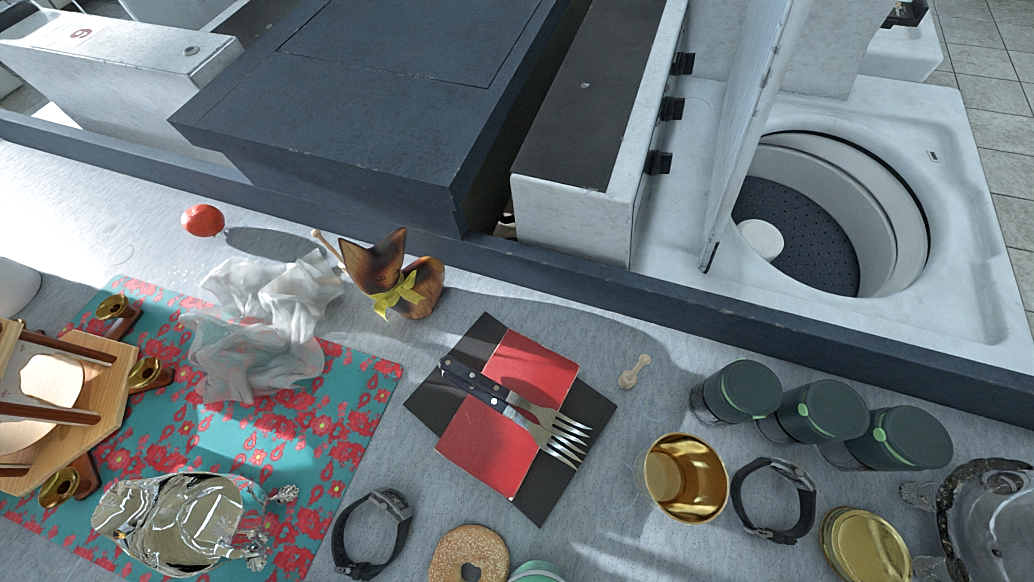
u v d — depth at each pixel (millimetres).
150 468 465
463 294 564
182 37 536
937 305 529
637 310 512
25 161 751
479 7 553
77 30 564
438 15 548
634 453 451
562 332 528
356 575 387
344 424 479
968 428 448
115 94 585
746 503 422
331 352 527
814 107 726
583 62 508
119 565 418
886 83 734
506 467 418
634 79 486
